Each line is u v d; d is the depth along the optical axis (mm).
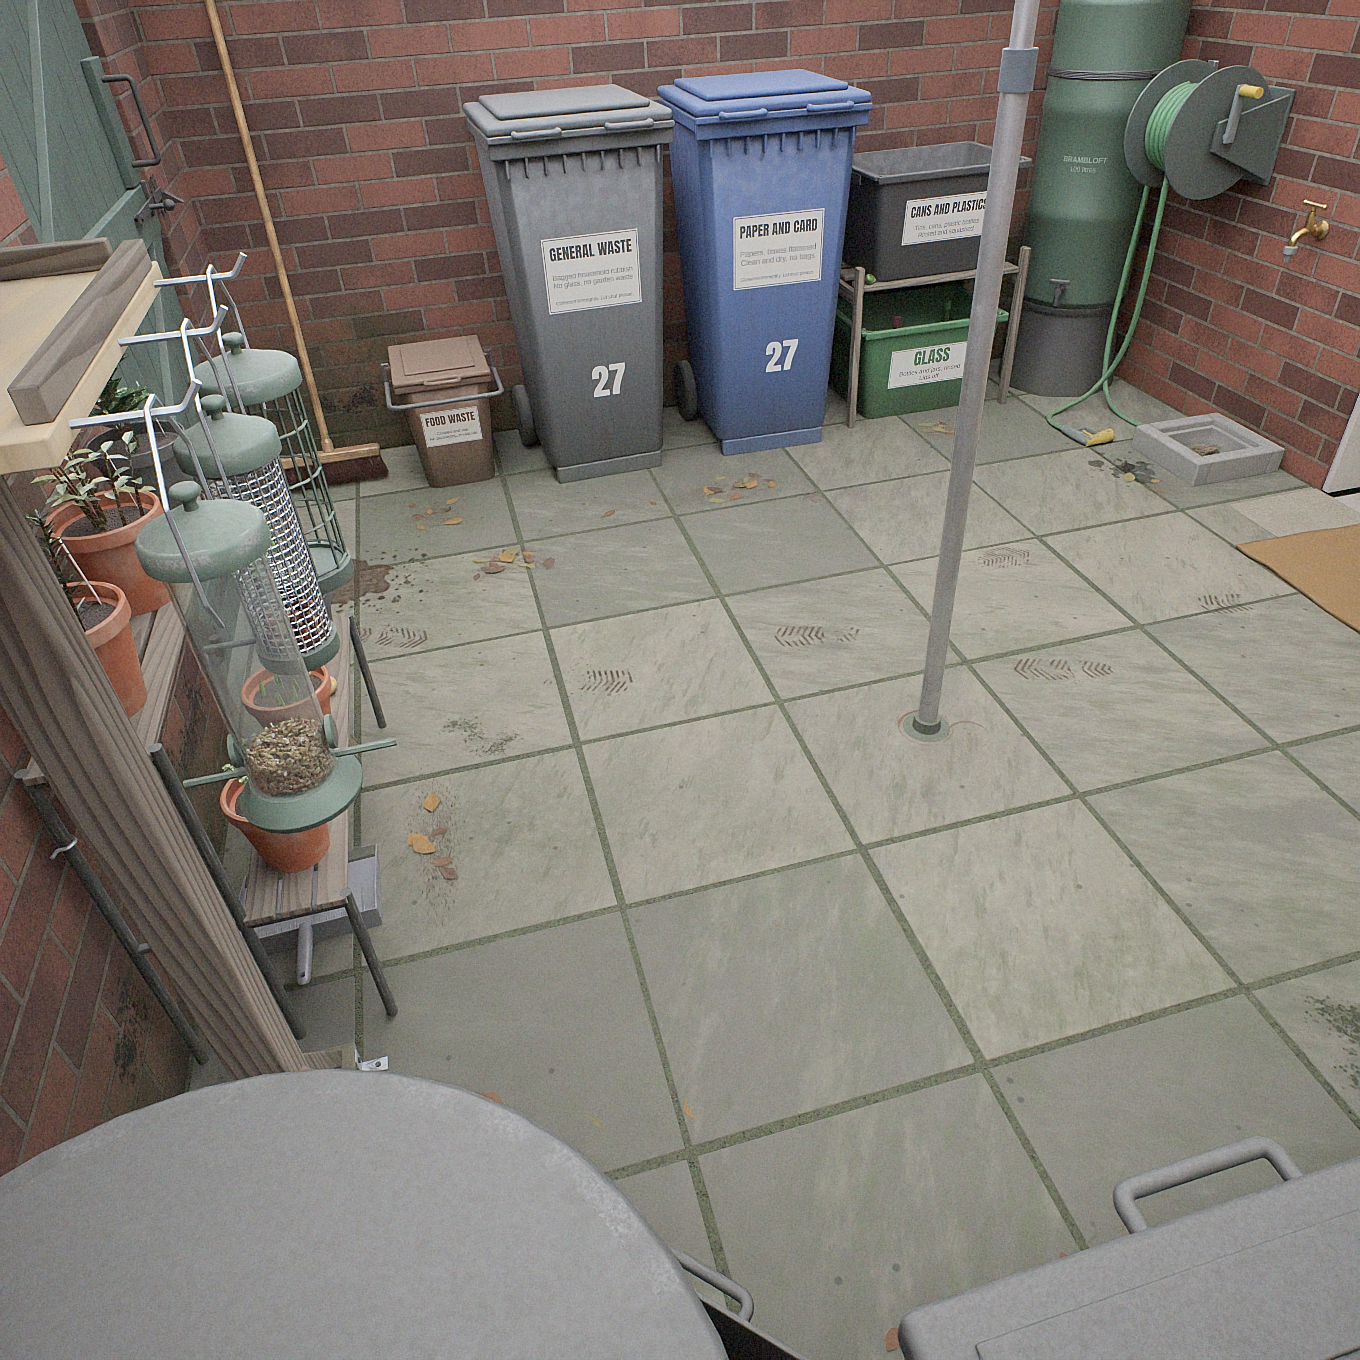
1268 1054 1465
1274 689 2137
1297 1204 739
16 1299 465
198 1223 488
